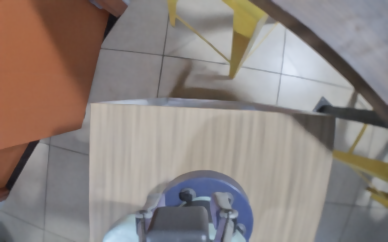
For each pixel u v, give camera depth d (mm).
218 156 434
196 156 445
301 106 1141
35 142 1615
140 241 140
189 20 1290
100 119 496
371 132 1010
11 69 839
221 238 129
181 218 96
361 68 234
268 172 407
